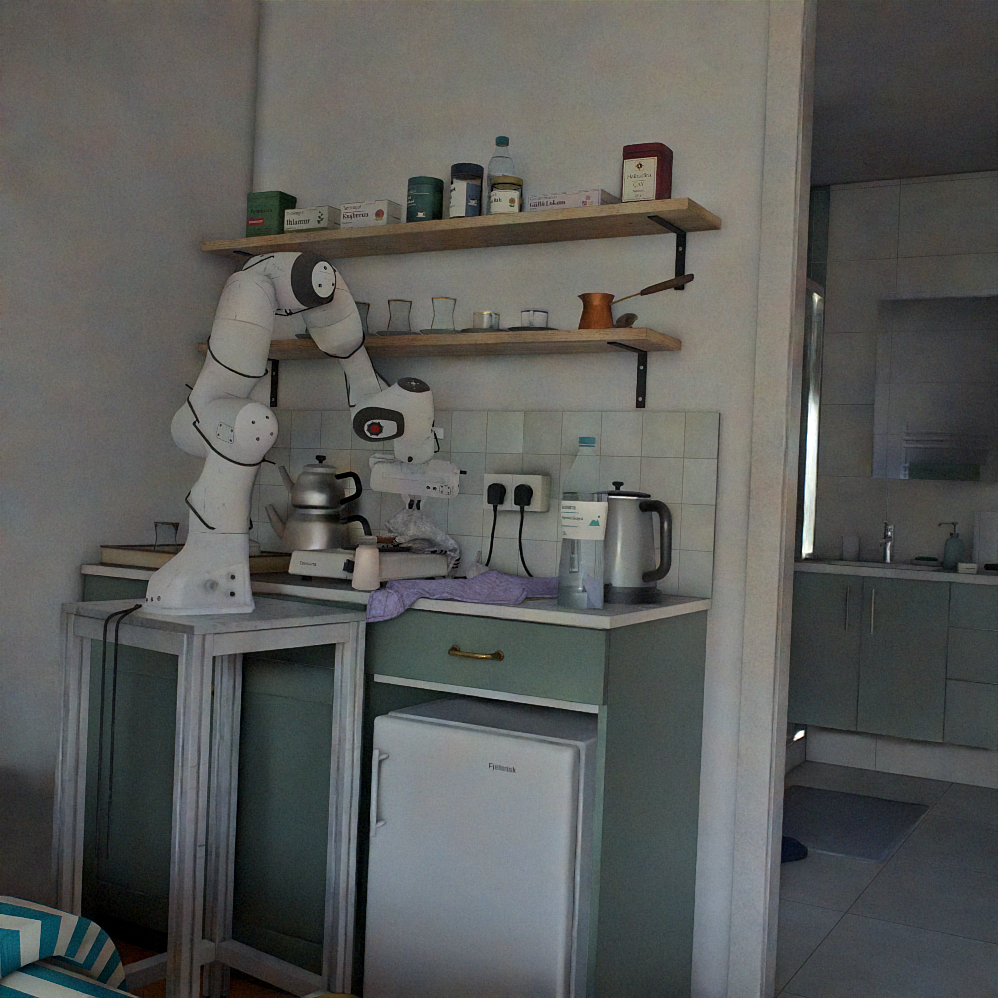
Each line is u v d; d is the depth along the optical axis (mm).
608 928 2147
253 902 2491
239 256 3087
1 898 1170
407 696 2478
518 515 2772
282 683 2451
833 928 3035
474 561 2682
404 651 2300
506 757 2177
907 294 4648
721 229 2548
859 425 4909
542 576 2737
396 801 2297
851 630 4450
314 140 3111
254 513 3176
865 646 4423
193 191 3024
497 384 2820
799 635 4548
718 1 2559
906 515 4809
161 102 2917
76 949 1178
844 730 4918
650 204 2413
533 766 2149
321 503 2846
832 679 4482
